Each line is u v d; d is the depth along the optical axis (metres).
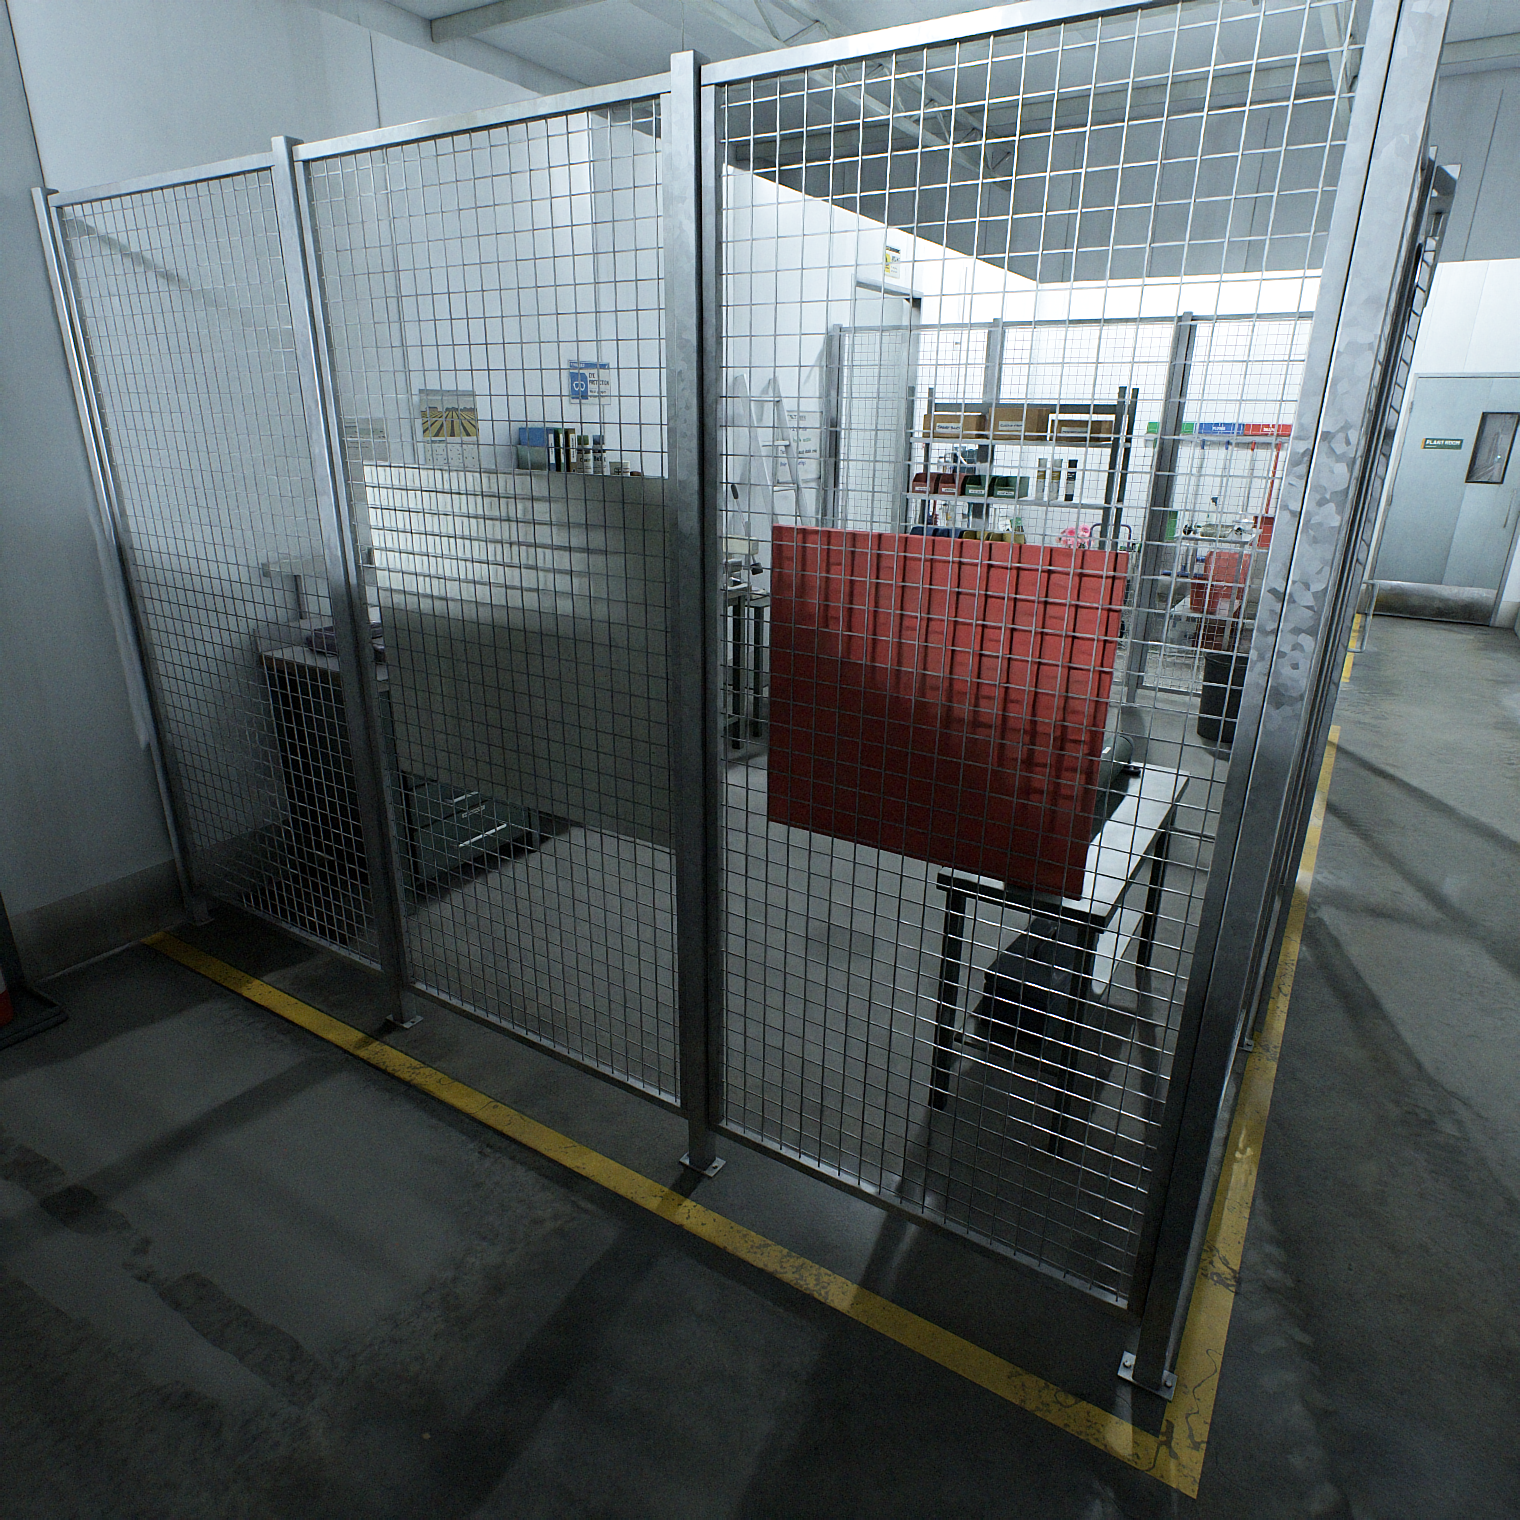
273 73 3.176
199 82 2.997
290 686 3.554
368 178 3.523
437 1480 1.669
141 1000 2.994
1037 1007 2.454
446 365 3.961
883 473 8.176
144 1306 1.982
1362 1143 2.476
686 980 2.193
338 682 3.279
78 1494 1.640
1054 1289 2.051
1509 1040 2.897
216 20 3.004
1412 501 8.752
